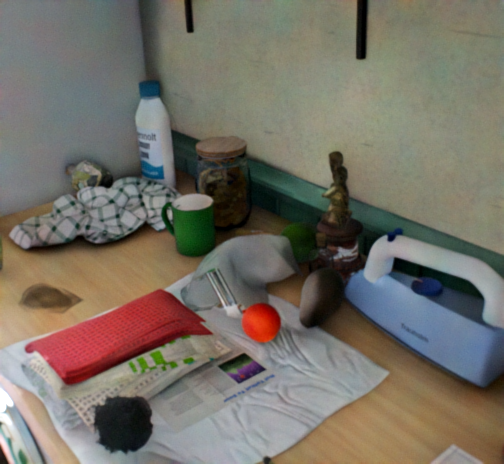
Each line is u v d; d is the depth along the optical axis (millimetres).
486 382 819
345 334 963
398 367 886
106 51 1541
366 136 1105
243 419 812
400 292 929
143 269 1187
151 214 1387
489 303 830
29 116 1477
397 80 1021
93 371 867
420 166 1028
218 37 1379
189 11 1425
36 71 1459
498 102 892
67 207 1401
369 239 1166
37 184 1532
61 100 1510
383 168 1093
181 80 1547
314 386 860
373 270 967
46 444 821
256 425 801
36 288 1148
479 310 865
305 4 1142
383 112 1061
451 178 986
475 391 835
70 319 1050
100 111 1574
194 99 1522
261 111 1324
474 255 975
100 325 958
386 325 948
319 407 823
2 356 969
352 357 911
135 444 754
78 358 889
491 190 936
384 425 789
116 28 1540
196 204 1254
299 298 1061
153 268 1188
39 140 1506
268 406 831
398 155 1059
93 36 1513
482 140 927
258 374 890
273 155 1330
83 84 1530
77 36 1491
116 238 1278
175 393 865
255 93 1325
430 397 829
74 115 1538
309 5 1135
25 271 1211
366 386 854
